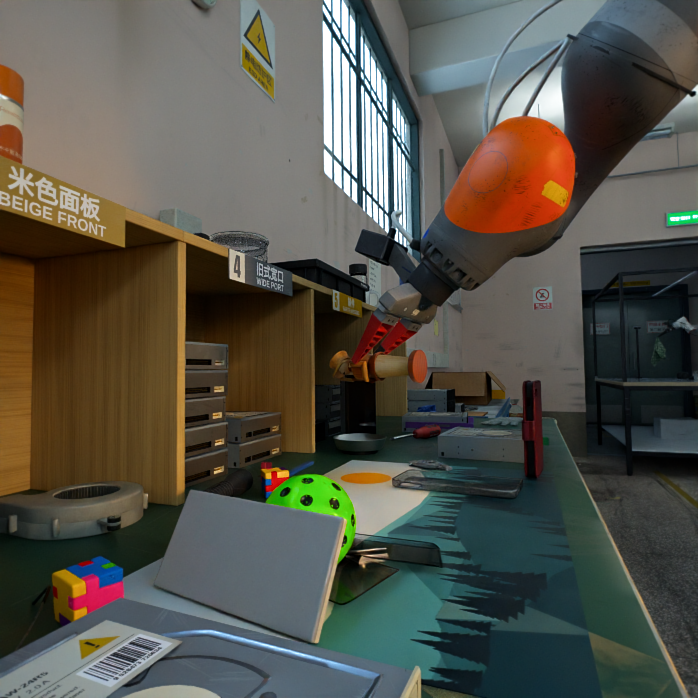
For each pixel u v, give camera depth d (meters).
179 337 0.602
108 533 0.491
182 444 0.601
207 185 1.200
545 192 0.532
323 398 1.201
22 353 0.678
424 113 3.911
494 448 0.854
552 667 0.261
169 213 1.026
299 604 0.296
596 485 3.930
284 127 1.598
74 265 0.668
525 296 5.482
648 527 2.881
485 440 0.861
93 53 0.888
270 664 0.202
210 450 0.740
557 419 5.304
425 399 1.908
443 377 2.901
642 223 5.095
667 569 2.278
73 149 0.844
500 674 0.255
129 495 0.519
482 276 0.594
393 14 3.037
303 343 0.974
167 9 1.079
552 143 0.518
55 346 0.675
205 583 0.338
